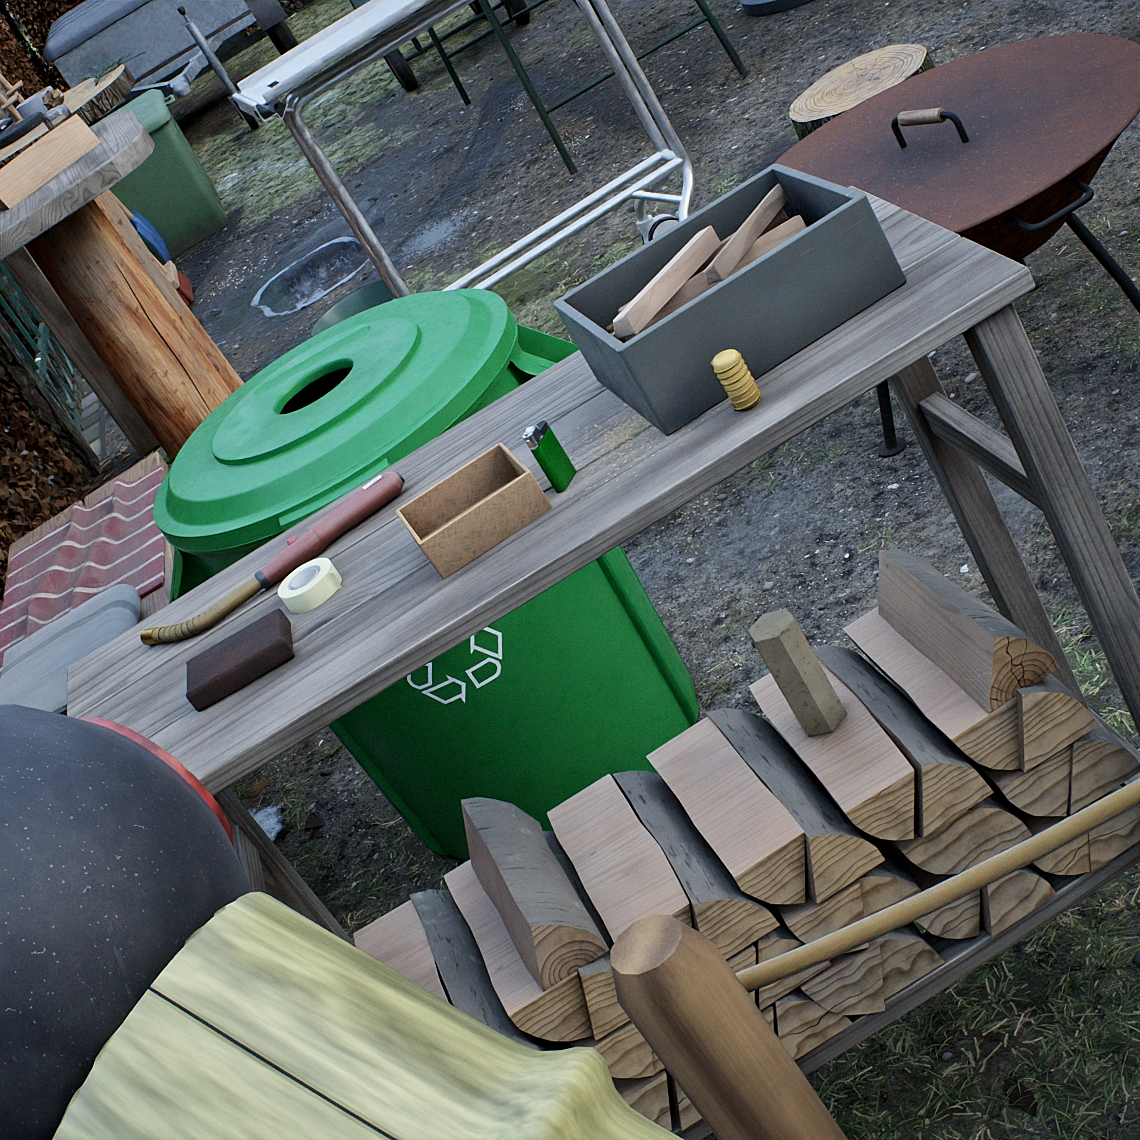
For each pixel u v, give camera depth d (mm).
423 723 2490
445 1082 318
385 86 7872
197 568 2520
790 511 3108
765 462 3280
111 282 3777
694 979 936
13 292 6121
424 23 3790
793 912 1690
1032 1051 1903
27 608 3225
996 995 1995
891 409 3069
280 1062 312
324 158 3820
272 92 3636
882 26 5103
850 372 1421
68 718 357
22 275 4910
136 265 3849
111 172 3485
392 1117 310
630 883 1715
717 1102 973
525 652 2457
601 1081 332
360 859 2882
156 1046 310
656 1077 1715
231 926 332
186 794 357
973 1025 1976
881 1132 1916
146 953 321
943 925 1742
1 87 6400
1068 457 1515
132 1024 312
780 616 1717
